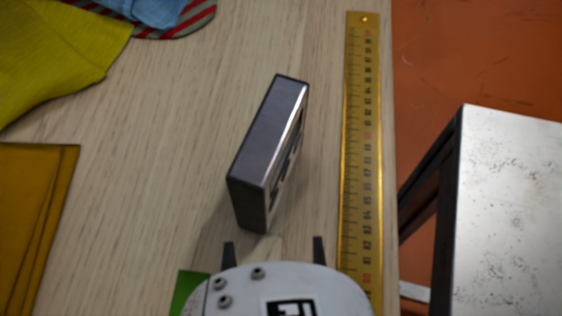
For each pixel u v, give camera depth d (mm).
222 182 272
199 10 342
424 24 1554
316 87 309
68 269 246
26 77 308
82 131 291
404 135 1325
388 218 260
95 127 293
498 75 1438
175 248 251
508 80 1427
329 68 317
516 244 309
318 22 340
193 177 274
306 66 318
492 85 1418
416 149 1300
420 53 1487
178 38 333
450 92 1404
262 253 250
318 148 284
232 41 331
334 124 293
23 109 291
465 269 300
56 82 297
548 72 1443
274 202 236
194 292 151
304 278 140
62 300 237
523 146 349
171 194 268
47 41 320
